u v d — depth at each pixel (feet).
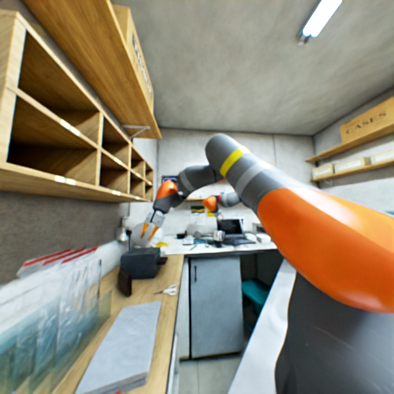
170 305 1.176
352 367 0.487
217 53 2.608
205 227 4.673
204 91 3.436
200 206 4.728
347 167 4.051
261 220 0.807
